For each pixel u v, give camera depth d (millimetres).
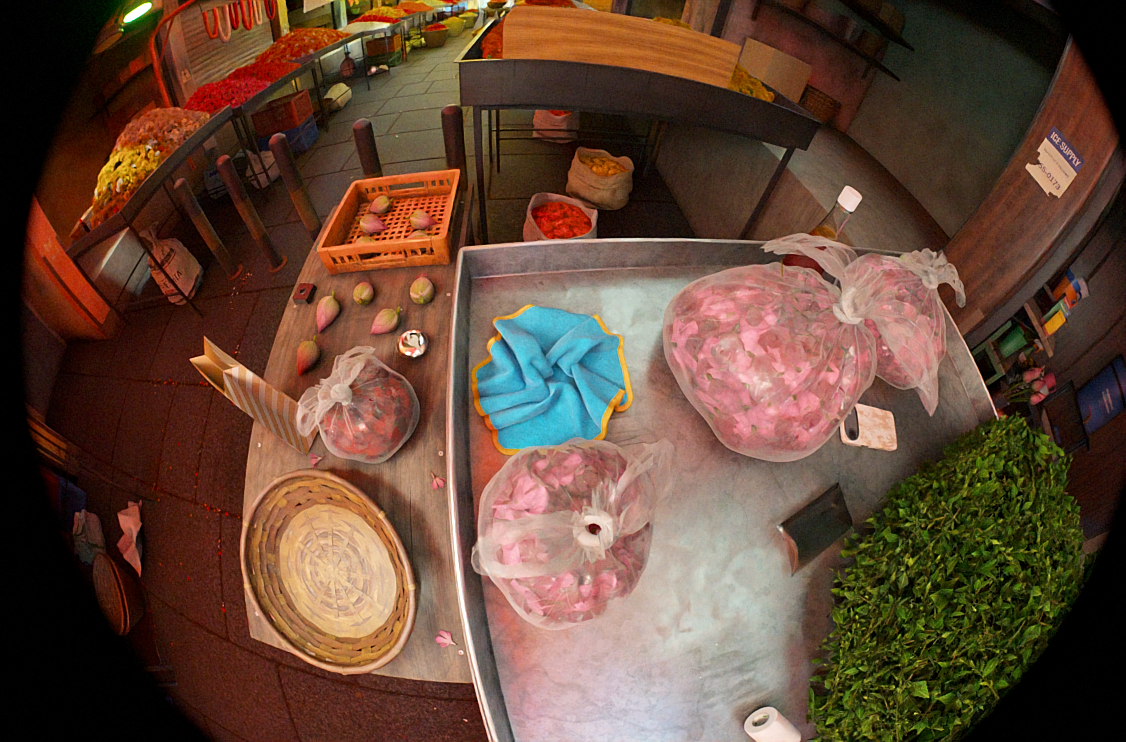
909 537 214
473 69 660
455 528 259
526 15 570
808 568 291
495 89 720
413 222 757
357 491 388
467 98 724
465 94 713
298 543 349
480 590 268
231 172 930
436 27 4799
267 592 259
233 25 1264
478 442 367
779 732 129
